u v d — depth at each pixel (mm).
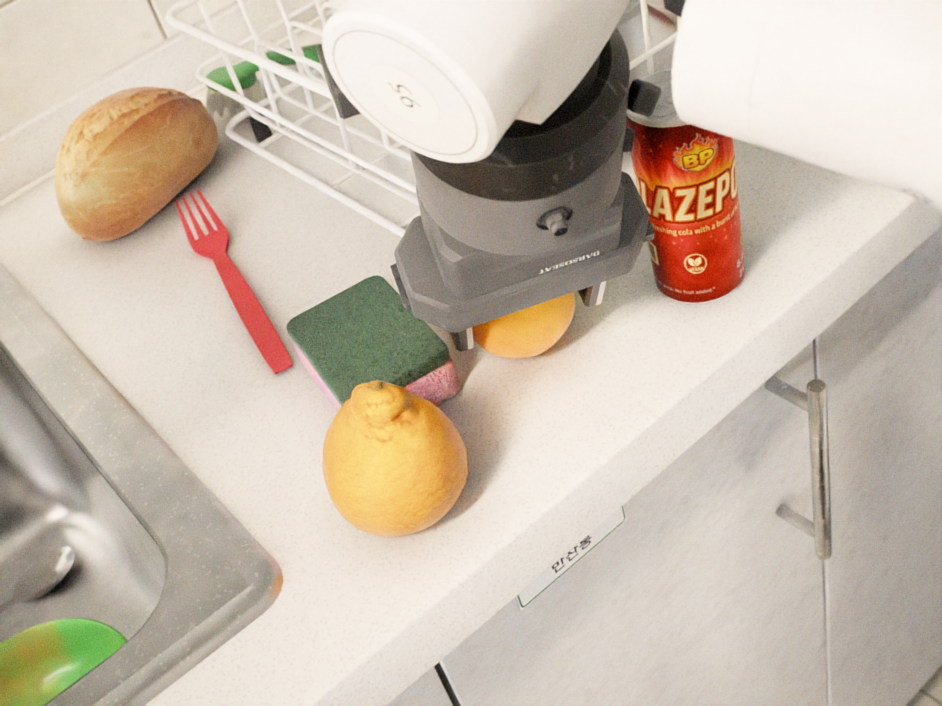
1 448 861
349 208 787
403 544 550
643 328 623
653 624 743
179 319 737
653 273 642
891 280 756
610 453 561
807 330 631
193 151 831
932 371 861
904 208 646
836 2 290
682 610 761
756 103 310
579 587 667
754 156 718
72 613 826
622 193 491
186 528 590
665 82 583
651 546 699
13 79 905
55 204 901
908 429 876
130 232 837
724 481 723
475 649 626
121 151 793
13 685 743
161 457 634
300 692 500
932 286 800
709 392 592
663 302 635
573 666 701
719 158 567
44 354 742
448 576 529
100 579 845
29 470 879
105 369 716
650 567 709
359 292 656
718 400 601
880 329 775
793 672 935
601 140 411
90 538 880
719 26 305
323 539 565
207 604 548
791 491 790
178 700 512
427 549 544
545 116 376
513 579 551
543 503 548
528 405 600
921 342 826
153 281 779
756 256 645
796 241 646
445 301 516
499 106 337
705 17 307
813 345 730
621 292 650
